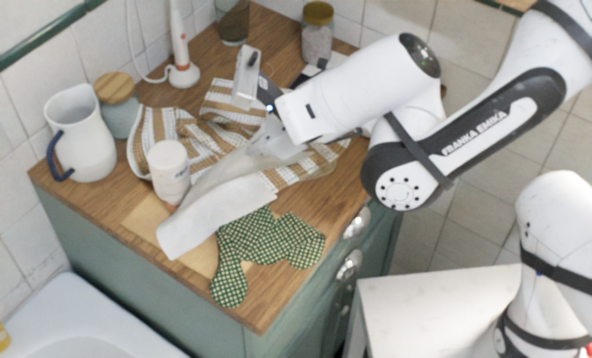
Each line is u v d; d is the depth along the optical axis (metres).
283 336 1.171
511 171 1.358
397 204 0.751
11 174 1.123
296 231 1.056
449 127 0.698
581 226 0.764
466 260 1.648
